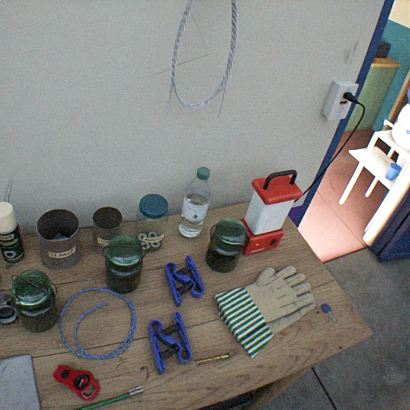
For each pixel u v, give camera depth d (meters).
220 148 0.934
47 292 0.589
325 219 2.112
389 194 1.853
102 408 0.518
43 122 0.736
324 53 0.871
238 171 1.007
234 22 0.684
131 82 0.750
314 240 1.950
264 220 0.810
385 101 3.092
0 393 0.506
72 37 0.660
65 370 0.551
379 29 0.885
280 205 0.797
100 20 0.659
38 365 0.570
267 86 0.870
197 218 0.853
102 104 0.757
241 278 0.805
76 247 0.772
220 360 0.620
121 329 0.663
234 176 1.014
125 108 0.780
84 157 0.817
